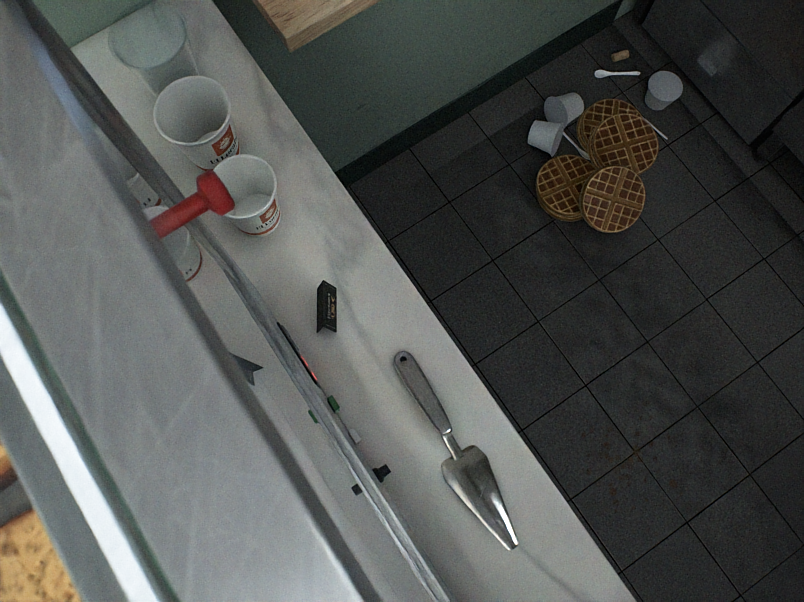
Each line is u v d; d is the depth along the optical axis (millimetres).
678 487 1651
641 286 1781
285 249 849
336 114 1518
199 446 179
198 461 178
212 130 884
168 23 936
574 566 749
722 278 1783
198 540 173
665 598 1587
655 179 1857
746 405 1698
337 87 1427
